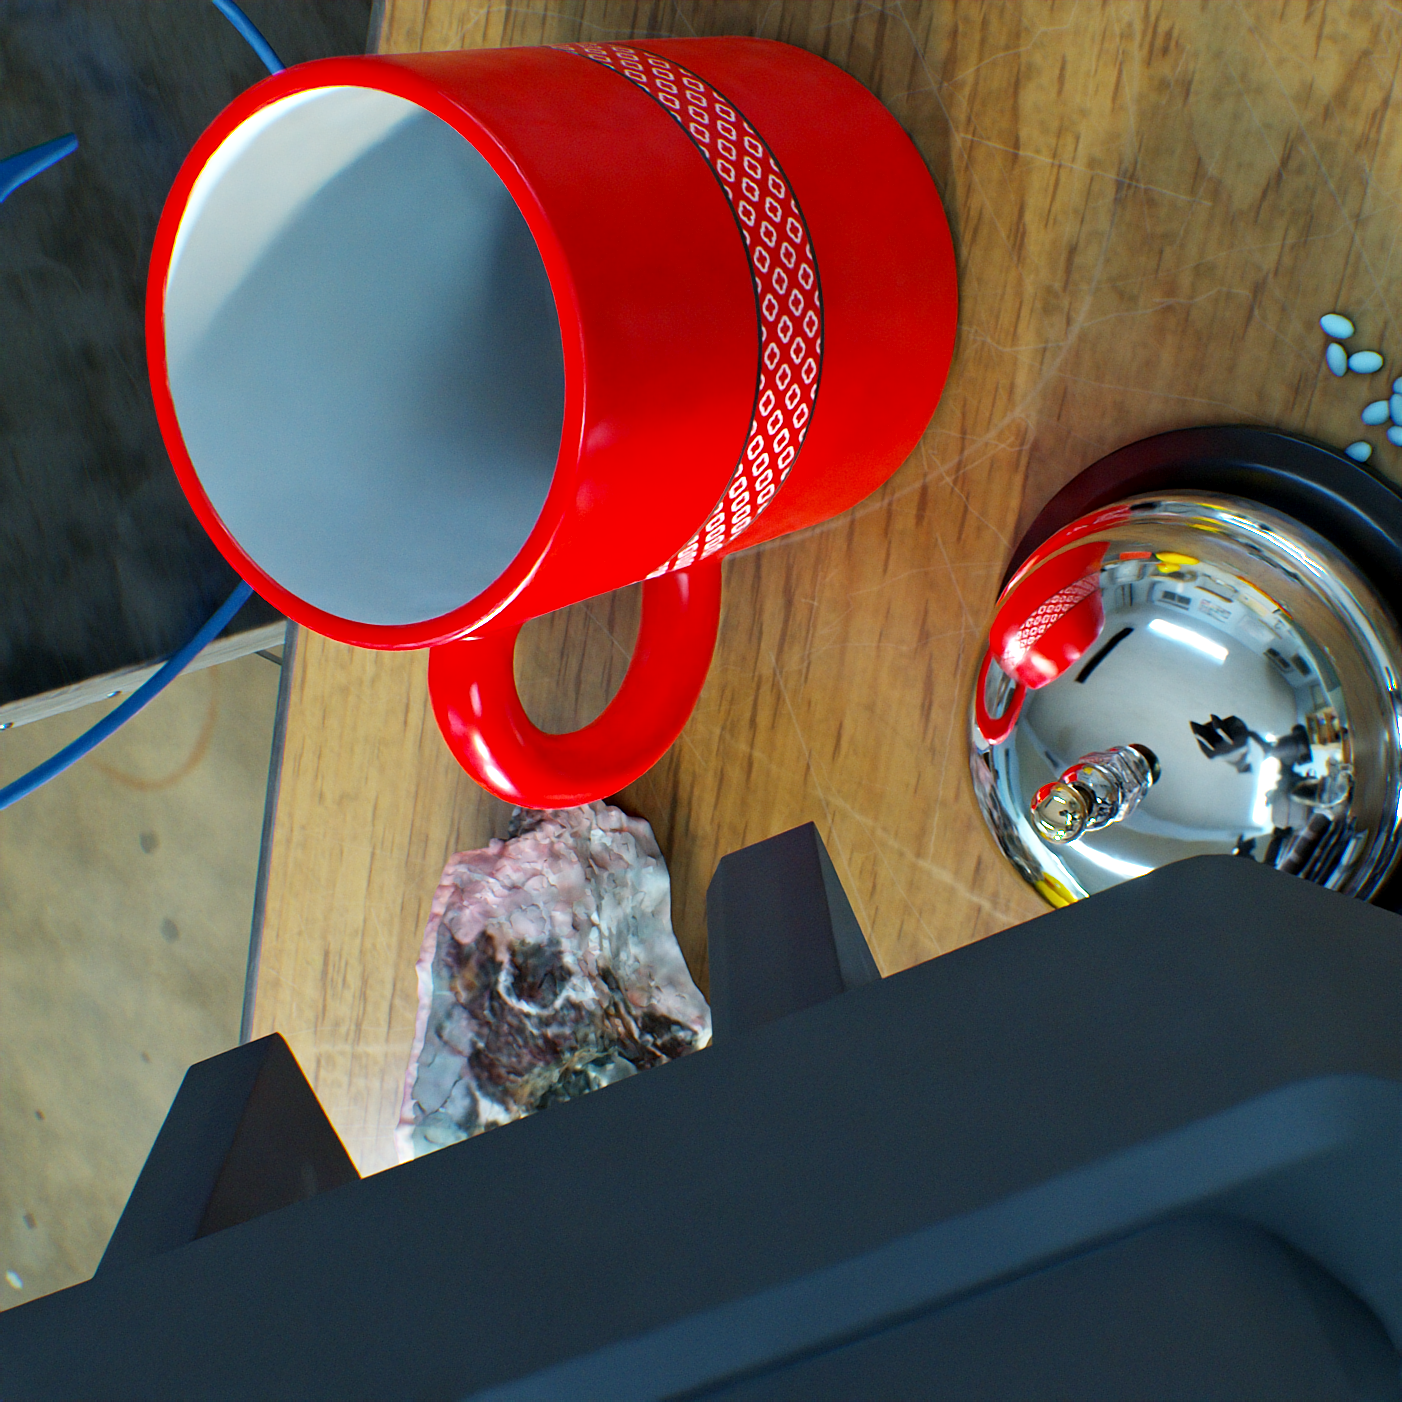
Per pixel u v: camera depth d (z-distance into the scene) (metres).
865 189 0.374
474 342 0.416
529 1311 0.107
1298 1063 0.102
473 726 0.363
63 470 0.740
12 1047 1.818
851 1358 0.099
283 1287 0.116
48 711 1.042
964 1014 0.115
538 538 0.329
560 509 0.326
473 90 0.325
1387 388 0.359
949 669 0.411
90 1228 1.817
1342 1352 0.093
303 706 0.496
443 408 0.407
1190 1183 0.100
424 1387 0.104
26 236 0.745
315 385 0.386
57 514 0.736
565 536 0.330
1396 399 0.356
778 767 0.435
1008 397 0.394
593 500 0.329
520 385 0.422
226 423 0.370
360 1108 0.514
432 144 0.386
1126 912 0.118
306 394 0.384
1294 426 0.369
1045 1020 0.112
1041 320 0.388
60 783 1.713
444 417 0.406
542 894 0.427
